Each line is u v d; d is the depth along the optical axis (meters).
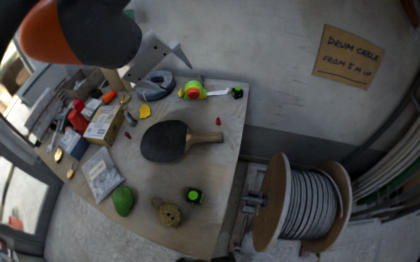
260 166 1.169
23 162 0.718
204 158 0.427
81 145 0.462
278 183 0.640
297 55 0.438
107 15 0.128
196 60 0.597
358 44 0.278
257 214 0.874
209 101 0.553
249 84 0.591
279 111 0.688
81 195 0.382
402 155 0.271
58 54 0.118
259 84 0.604
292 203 0.551
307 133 0.742
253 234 0.789
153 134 0.482
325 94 0.511
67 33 0.102
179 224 0.328
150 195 0.377
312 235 0.511
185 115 0.526
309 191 0.567
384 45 0.203
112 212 0.351
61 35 0.099
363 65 0.321
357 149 0.674
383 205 0.303
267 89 0.610
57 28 0.089
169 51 0.284
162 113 0.545
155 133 0.483
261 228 0.673
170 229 0.321
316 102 0.563
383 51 0.221
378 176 0.437
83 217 1.003
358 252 0.503
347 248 0.583
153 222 0.334
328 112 0.575
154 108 0.565
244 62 0.542
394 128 0.399
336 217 0.468
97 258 0.779
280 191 0.579
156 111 0.555
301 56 0.434
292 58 0.455
